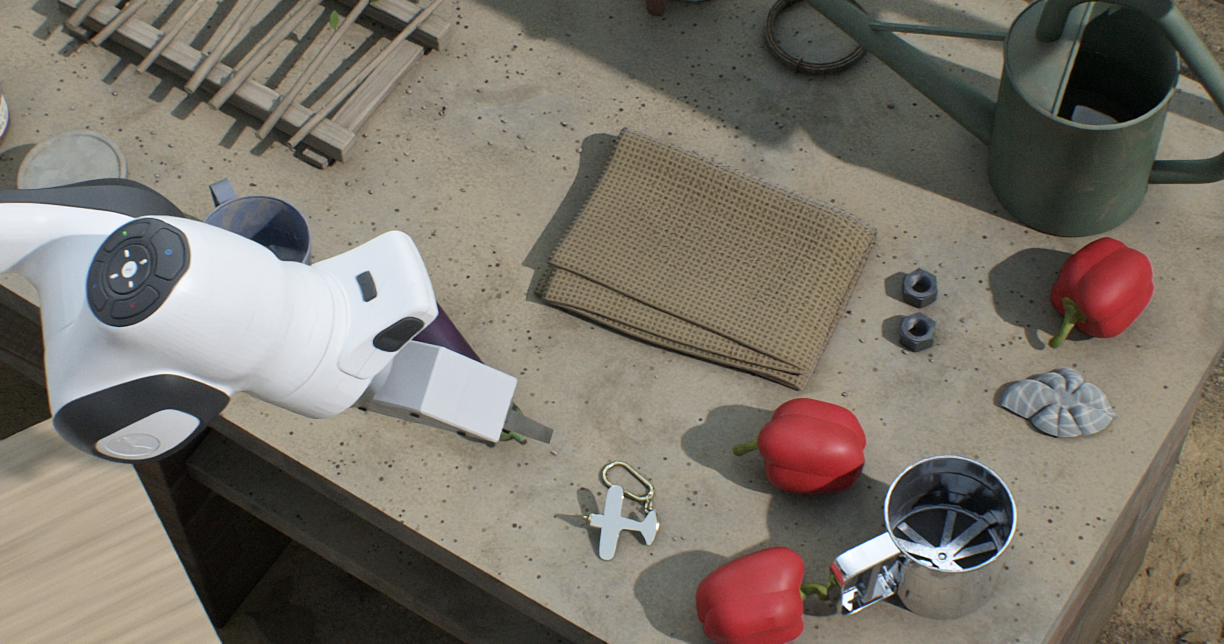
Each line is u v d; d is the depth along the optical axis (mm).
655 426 2114
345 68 2336
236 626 2916
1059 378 2098
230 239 1478
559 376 2145
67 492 2078
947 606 1986
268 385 1518
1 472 2091
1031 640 1994
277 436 2127
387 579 2536
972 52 2315
